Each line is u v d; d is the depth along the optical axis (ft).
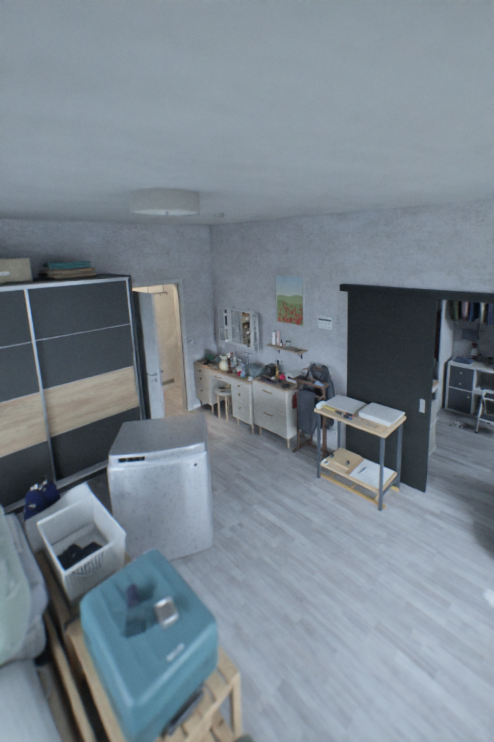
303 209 11.044
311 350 14.174
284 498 11.368
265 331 15.893
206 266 17.719
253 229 15.470
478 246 9.481
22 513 11.024
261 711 6.240
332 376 13.007
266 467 13.017
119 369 12.987
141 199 6.531
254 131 3.458
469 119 3.232
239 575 8.715
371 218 11.541
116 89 2.484
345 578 8.565
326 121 3.218
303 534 9.909
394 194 8.051
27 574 6.506
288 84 2.463
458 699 6.359
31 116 2.959
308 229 13.395
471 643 7.186
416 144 4.014
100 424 12.666
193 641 5.212
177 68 2.212
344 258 12.484
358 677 6.662
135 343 13.245
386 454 12.175
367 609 7.838
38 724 5.173
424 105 2.883
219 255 17.404
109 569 7.314
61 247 12.856
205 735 5.646
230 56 2.086
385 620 7.610
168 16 1.724
